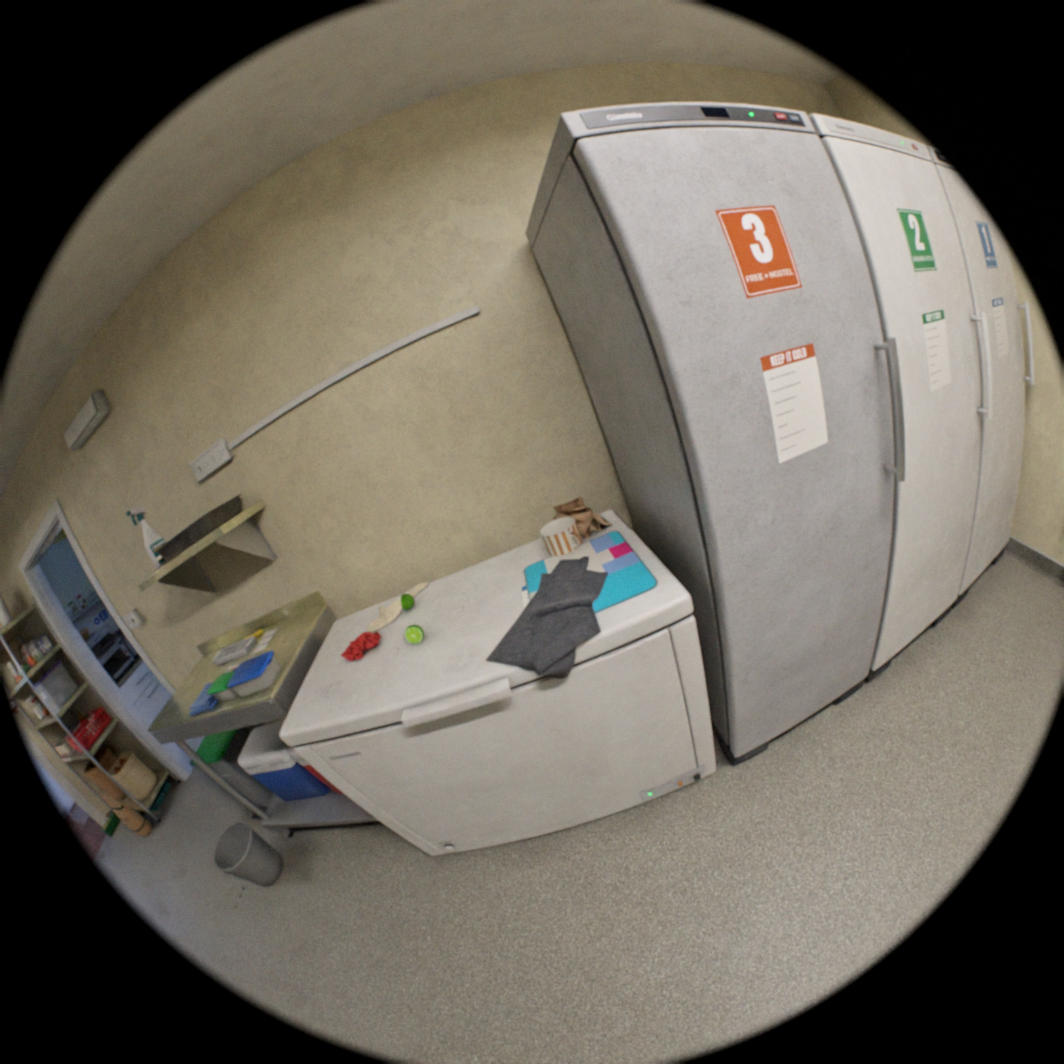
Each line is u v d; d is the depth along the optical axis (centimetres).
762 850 79.3
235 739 147.0
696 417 61.9
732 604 77.6
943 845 44.9
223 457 114.0
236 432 114.4
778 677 90.3
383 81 61.6
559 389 124.7
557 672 75.7
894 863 51.6
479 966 71.3
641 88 81.4
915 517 78.1
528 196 98.7
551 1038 44.8
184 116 33.6
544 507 139.1
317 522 130.9
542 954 72.3
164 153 40.4
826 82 68.9
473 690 78.6
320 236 94.6
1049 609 66.4
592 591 90.4
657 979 55.7
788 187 46.1
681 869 85.5
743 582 75.8
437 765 89.3
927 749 72.8
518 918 85.9
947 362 61.8
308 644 120.7
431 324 110.7
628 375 79.6
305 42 33.2
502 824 104.7
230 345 102.7
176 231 74.8
